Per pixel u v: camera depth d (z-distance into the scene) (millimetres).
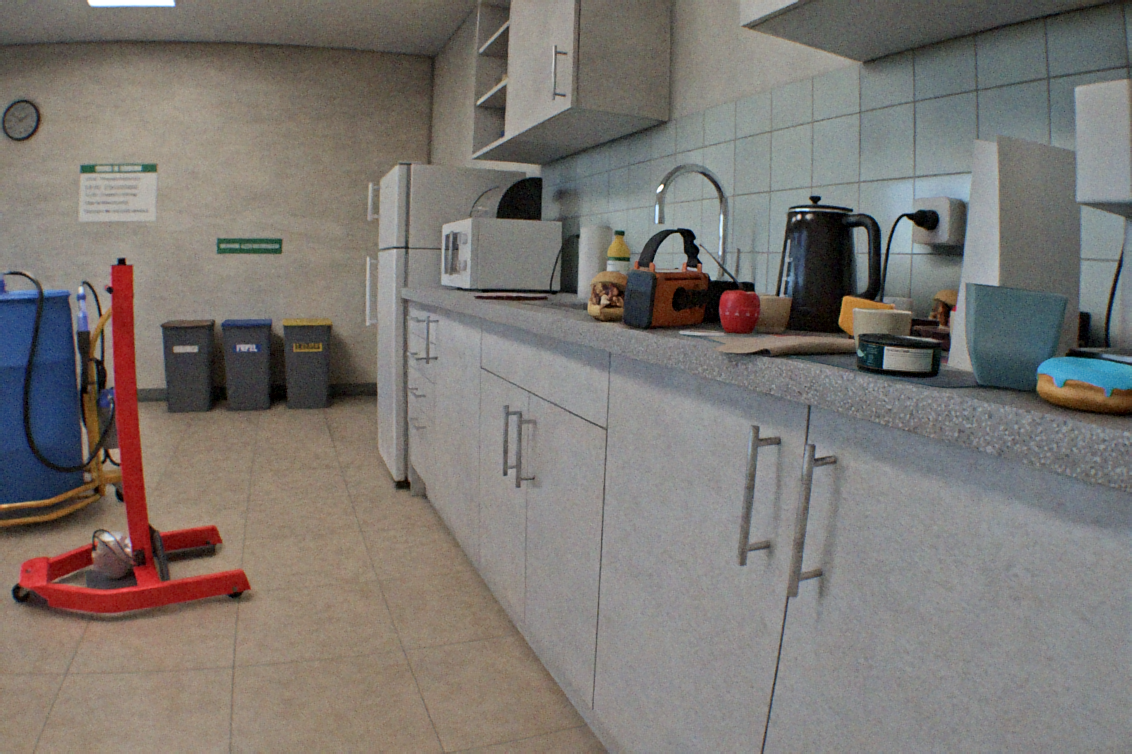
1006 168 611
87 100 4203
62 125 4155
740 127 1727
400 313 2988
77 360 4428
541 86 2141
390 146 5159
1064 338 634
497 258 2514
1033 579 474
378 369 3465
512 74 2406
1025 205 617
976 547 529
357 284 5207
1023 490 488
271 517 2623
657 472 1043
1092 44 843
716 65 1815
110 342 4517
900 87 1231
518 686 1596
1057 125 926
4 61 3882
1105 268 872
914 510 597
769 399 799
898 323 678
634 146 2257
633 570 1117
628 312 1065
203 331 4377
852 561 670
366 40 4747
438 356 2415
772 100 1601
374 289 5264
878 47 1214
